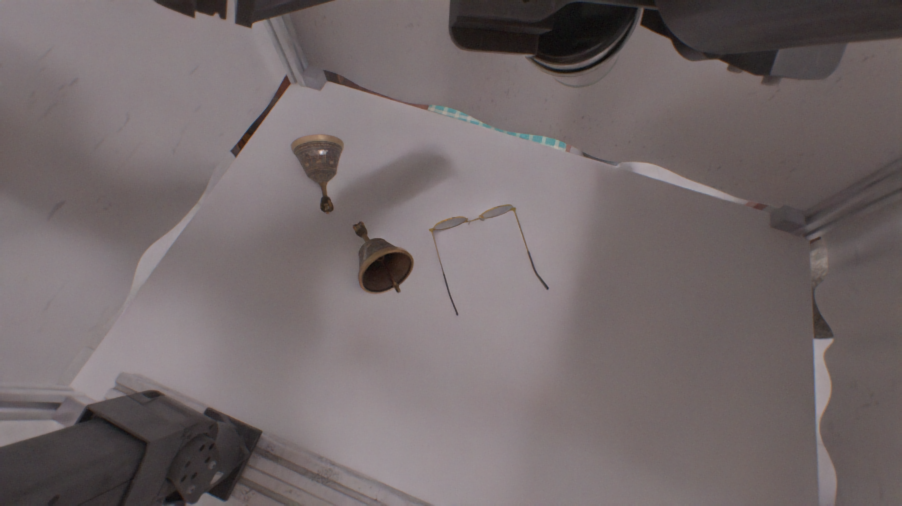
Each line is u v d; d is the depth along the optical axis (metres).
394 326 0.484
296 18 0.586
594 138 0.570
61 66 0.353
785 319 0.496
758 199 0.563
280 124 0.618
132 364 0.460
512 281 0.512
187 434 0.287
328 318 0.487
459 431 0.435
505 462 0.423
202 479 0.314
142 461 0.253
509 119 0.595
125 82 0.415
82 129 0.384
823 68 0.137
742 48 0.095
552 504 0.407
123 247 0.488
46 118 0.352
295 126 0.617
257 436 0.398
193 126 0.519
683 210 0.563
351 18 0.535
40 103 0.344
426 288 0.506
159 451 0.263
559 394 0.454
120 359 0.462
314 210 0.553
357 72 0.629
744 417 0.446
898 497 0.360
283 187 0.568
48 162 0.370
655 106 0.489
